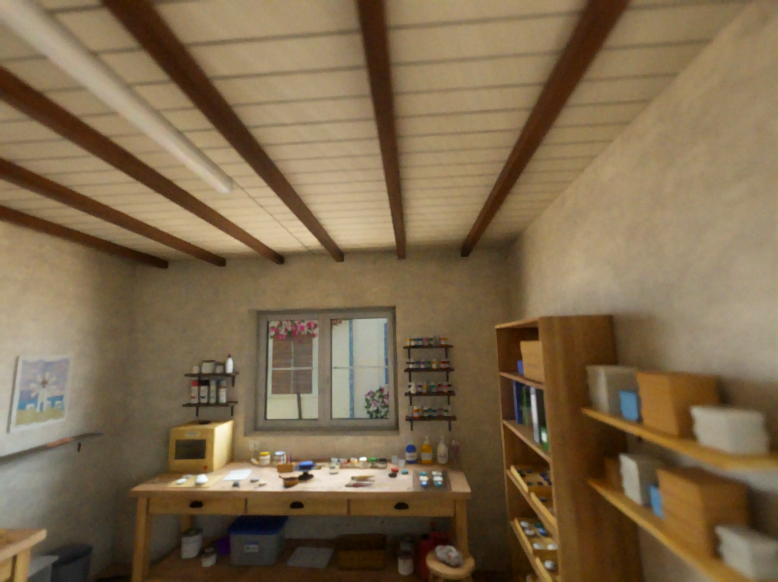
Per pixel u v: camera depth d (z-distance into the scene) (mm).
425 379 3245
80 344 2975
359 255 3459
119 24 969
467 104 1326
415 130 1480
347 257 3465
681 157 1197
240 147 1445
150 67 1119
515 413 2434
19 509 2478
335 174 1845
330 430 3454
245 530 2724
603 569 1490
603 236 1693
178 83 1090
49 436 2698
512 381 2466
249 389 3438
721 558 935
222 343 3429
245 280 3505
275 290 3468
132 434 3363
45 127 1403
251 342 3515
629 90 1270
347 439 3217
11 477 2436
